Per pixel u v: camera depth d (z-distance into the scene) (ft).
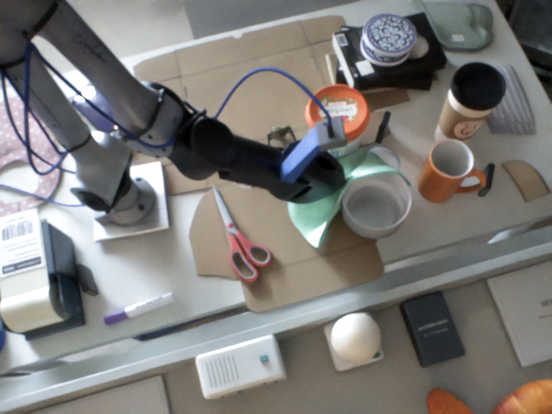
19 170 2.595
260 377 1.979
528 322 2.291
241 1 4.194
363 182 2.379
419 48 2.553
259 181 1.896
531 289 2.340
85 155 1.901
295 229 2.468
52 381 2.258
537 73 4.995
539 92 2.723
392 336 2.313
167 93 1.556
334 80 2.712
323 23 2.865
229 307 2.388
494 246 2.445
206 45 2.822
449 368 2.266
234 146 1.735
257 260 2.420
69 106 1.660
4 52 1.304
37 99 1.517
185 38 5.863
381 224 2.452
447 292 2.375
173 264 2.427
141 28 5.917
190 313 2.352
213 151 1.659
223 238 2.457
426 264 2.419
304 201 2.216
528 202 2.517
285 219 2.485
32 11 1.105
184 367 2.275
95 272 2.418
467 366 2.268
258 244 2.417
